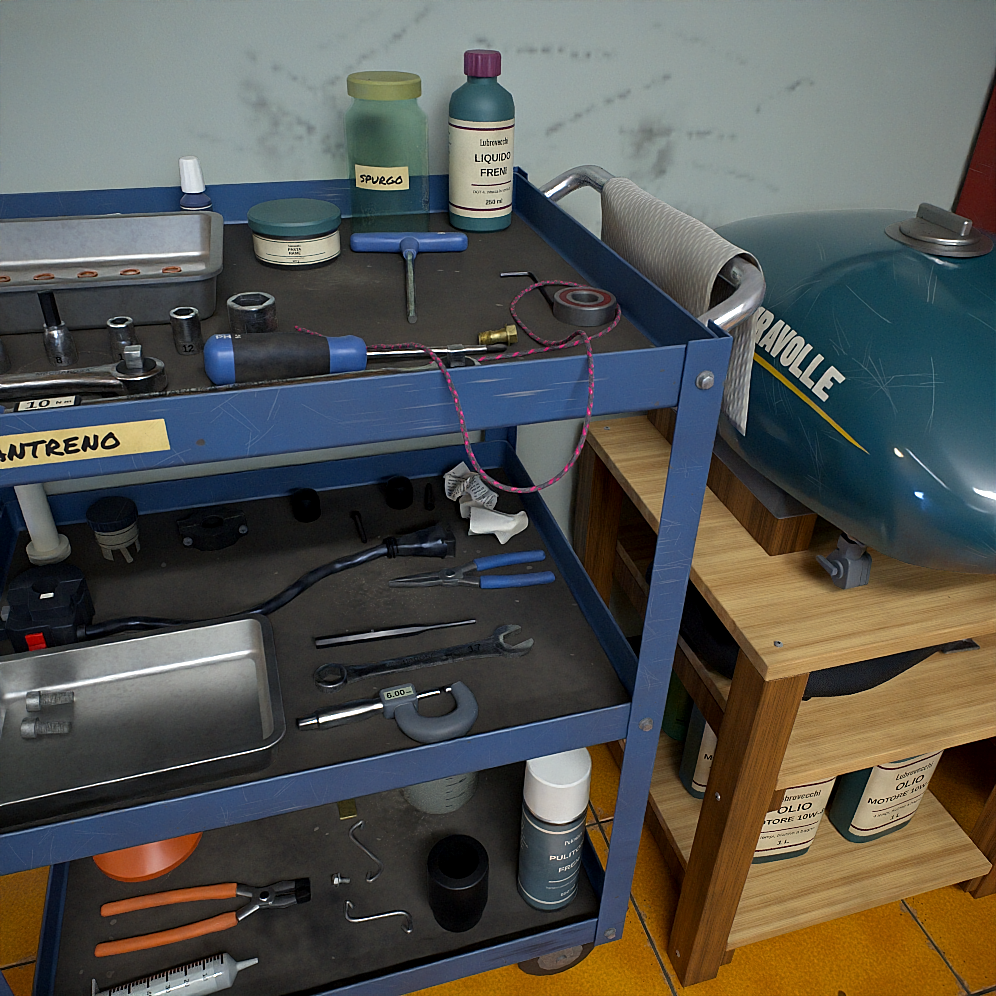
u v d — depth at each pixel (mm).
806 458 762
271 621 837
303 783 655
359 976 867
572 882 912
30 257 711
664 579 643
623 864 838
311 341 552
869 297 740
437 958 884
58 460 466
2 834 600
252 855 974
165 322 630
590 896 944
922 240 778
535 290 711
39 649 741
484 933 907
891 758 879
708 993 1024
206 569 900
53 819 651
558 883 898
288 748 711
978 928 1099
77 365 574
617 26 873
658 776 1189
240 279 714
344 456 1049
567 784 816
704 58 915
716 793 867
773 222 889
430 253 781
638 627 1361
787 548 868
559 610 862
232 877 951
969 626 793
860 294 744
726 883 921
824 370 736
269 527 964
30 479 468
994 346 704
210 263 627
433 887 873
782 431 779
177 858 958
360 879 953
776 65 941
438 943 896
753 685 770
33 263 712
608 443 1048
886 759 877
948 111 1030
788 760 859
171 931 888
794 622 788
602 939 904
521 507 1010
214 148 830
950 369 693
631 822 803
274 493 1017
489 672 789
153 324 633
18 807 629
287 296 686
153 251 732
